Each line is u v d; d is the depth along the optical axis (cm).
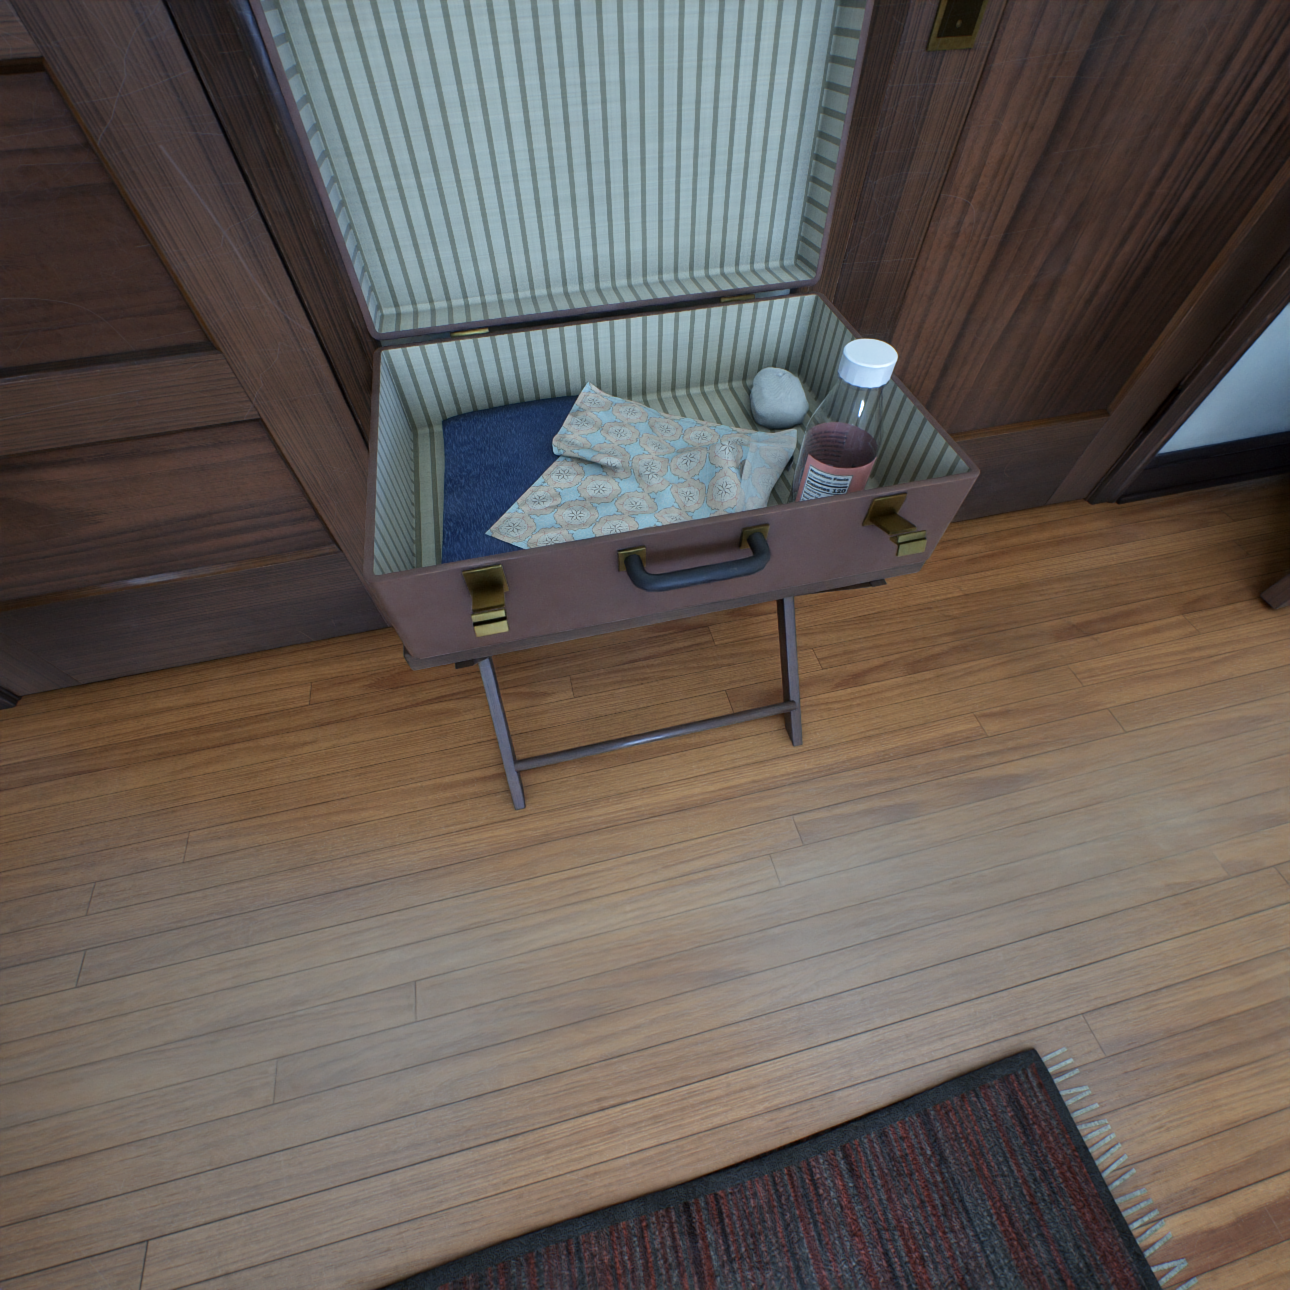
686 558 51.0
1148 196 82.7
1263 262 94.7
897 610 120.3
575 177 62.1
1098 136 74.7
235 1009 81.2
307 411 78.9
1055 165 76.4
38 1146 72.8
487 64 54.1
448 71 53.9
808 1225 67.7
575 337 68.2
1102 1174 70.1
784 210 69.0
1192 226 88.0
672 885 90.1
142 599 98.1
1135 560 127.4
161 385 72.1
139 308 66.2
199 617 104.3
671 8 54.1
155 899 89.7
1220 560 127.2
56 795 99.5
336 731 105.9
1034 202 79.7
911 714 106.5
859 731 104.7
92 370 69.1
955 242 81.8
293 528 95.2
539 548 46.6
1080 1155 70.8
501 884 90.4
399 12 50.5
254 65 50.9
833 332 68.8
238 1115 74.5
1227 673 110.6
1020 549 129.7
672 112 59.8
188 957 85.0
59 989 82.8
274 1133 73.4
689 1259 66.2
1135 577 124.6
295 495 90.3
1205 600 120.8
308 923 87.5
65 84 50.6
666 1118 73.9
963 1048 77.7
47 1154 72.4
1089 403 114.0
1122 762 100.6
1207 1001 80.3
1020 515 135.9
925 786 98.6
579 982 82.7
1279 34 69.8
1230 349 106.8
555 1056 77.8
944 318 91.3
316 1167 71.5
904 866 91.2
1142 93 71.7
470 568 46.0
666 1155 71.9
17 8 46.7
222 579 98.7
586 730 105.4
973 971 82.8
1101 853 91.9
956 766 100.6
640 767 101.2
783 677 101.1
